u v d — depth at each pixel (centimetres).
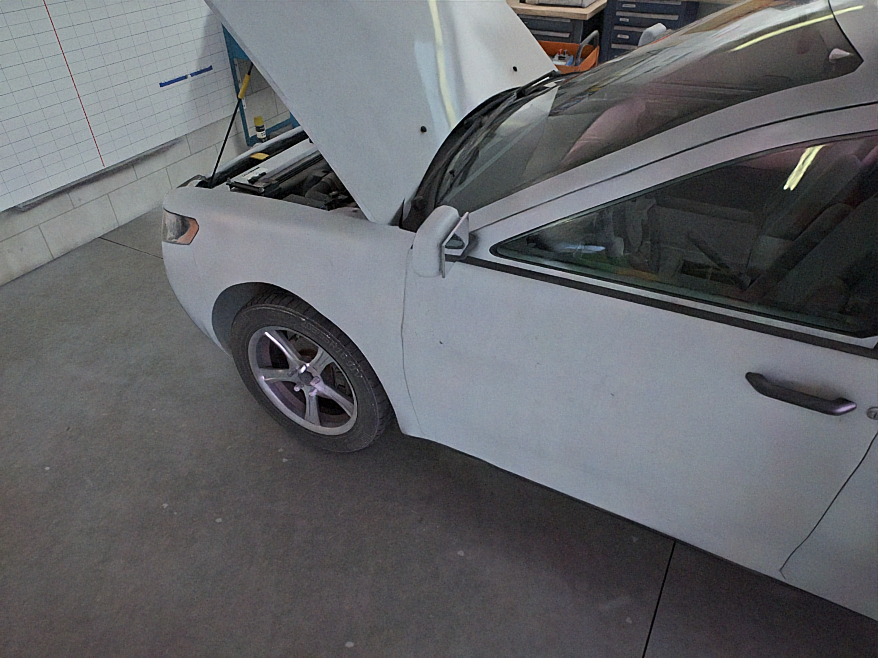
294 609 180.5
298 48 176.3
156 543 198.4
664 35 264.7
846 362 120.8
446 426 186.3
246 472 219.9
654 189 134.0
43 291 311.7
